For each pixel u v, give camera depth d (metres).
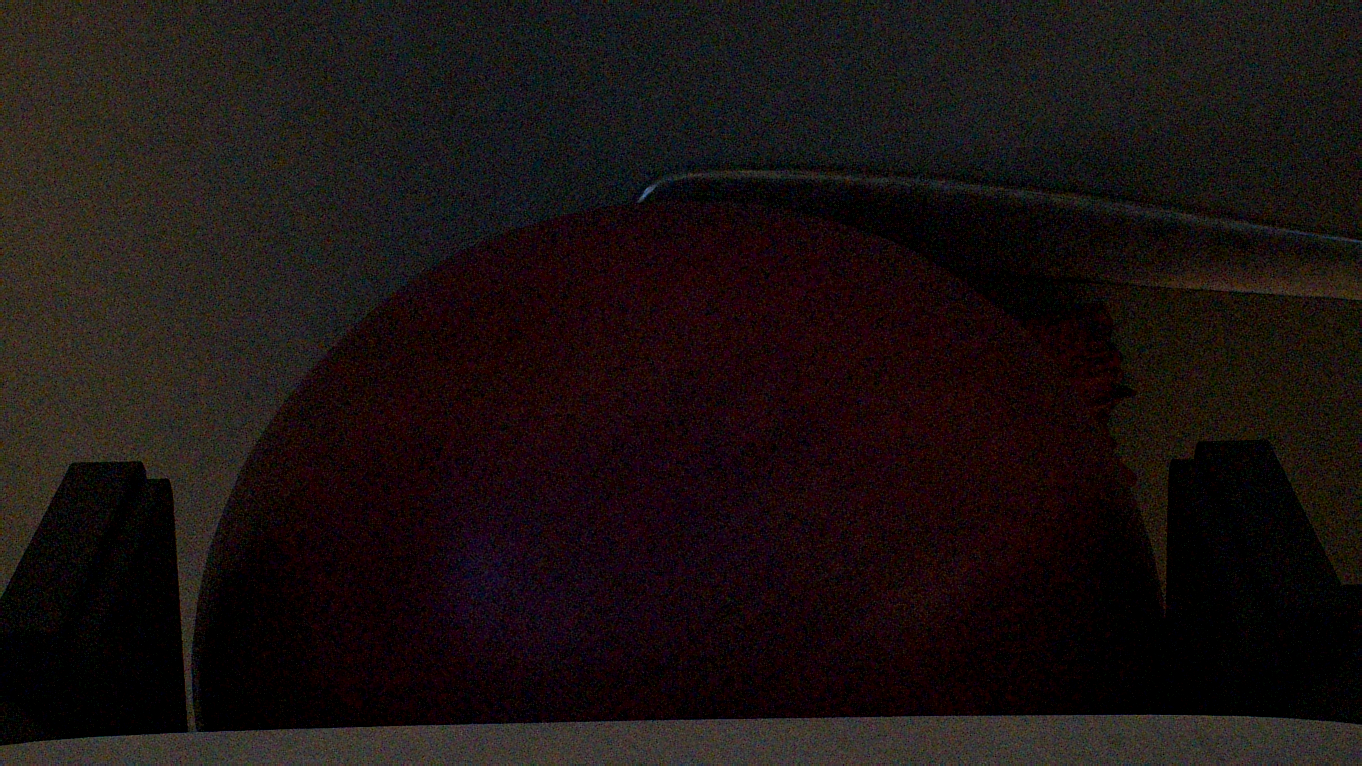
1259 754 0.203
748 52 0.302
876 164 0.308
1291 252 0.304
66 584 0.249
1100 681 0.266
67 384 0.318
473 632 0.255
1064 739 0.206
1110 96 0.305
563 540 0.254
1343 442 0.325
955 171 0.309
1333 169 0.310
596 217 0.278
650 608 0.252
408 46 0.301
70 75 0.302
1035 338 0.309
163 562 0.272
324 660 0.262
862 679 0.253
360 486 0.264
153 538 0.268
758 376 0.259
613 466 0.255
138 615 0.260
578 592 0.253
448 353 0.267
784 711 0.252
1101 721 0.210
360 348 0.276
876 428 0.259
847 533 0.254
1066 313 0.311
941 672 0.255
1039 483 0.265
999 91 0.305
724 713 0.251
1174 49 0.303
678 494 0.254
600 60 0.302
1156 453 0.325
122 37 0.300
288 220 0.310
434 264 0.312
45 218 0.309
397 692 0.258
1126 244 0.306
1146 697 0.272
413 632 0.257
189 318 0.314
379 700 0.259
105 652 0.245
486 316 0.268
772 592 0.252
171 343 0.316
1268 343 0.319
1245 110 0.306
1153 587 0.278
